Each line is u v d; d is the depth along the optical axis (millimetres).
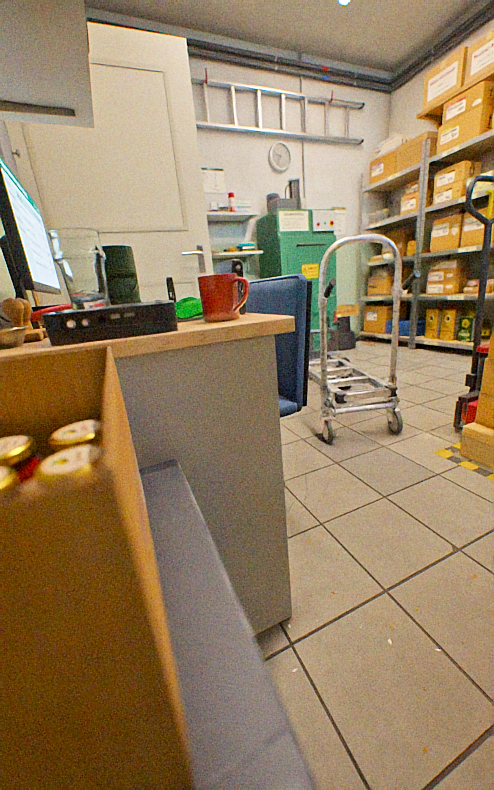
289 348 1006
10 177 784
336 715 627
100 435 374
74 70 595
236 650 239
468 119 2746
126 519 114
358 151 3814
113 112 1585
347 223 4000
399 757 565
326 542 1048
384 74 3701
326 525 1121
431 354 3339
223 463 623
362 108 3698
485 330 3192
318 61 3369
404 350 3626
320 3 2718
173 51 1606
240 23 2845
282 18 2834
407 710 625
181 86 1655
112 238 1724
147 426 543
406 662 703
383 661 708
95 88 1537
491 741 574
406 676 678
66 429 388
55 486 102
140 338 493
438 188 3097
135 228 1747
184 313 776
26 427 405
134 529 135
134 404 525
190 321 695
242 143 3272
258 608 767
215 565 315
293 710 641
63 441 356
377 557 973
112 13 2622
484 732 586
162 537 359
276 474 684
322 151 3635
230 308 613
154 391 533
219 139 3177
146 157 1682
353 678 683
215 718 202
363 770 554
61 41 528
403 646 734
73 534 108
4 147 1245
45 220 1601
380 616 803
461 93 2852
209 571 309
